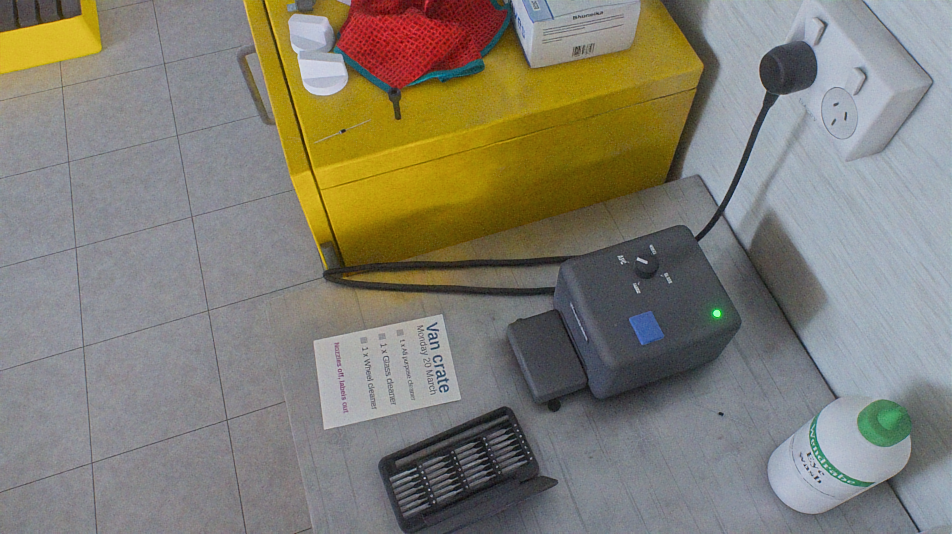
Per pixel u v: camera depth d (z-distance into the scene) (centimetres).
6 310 186.4
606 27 78.5
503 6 84.6
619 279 74.4
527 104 78.5
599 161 90.0
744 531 72.5
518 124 78.9
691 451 76.4
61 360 179.5
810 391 79.6
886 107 56.2
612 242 89.2
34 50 223.3
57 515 161.4
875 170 63.9
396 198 82.7
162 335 182.6
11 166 209.1
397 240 90.0
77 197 203.6
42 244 196.1
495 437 76.0
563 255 88.3
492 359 81.7
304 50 81.6
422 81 79.7
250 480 164.6
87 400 174.4
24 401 174.4
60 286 189.7
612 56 81.9
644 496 74.2
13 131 215.4
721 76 82.9
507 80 80.3
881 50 57.0
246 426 170.8
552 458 76.2
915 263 62.6
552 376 77.4
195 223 199.1
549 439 77.1
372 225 85.6
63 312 186.0
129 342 181.7
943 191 57.6
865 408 60.0
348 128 76.9
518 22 80.8
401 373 80.9
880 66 56.2
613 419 78.2
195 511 161.4
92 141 213.4
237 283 189.7
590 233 89.9
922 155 58.5
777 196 79.1
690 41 87.2
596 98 79.6
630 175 95.2
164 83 224.6
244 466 166.2
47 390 175.7
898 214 62.8
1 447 169.0
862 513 73.3
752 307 84.7
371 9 83.3
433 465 74.7
